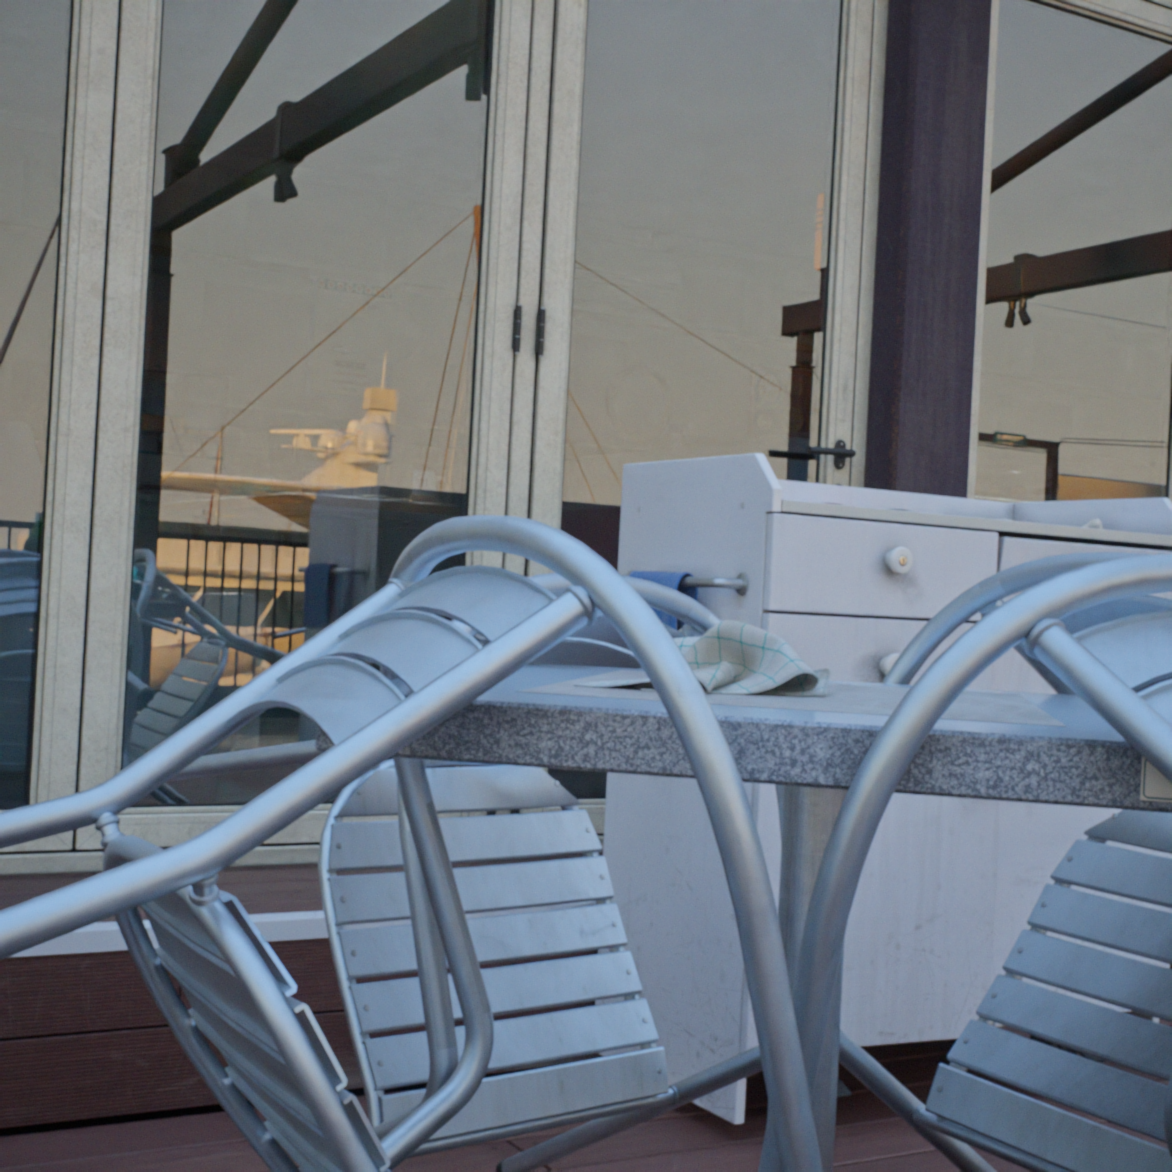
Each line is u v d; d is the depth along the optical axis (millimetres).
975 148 3794
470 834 1986
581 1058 2858
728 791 1057
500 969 1927
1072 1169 1649
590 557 1132
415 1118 1507
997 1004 1845
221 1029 1258
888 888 2572
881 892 2566
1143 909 1798
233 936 1017
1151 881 1812
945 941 2619
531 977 1946
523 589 1191
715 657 1502
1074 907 1864
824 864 1105
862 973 2553
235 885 2856
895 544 2594
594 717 1159
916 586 2617
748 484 2531
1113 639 1122
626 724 1155
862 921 2552
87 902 968
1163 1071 1648
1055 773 1100
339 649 1286
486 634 1147
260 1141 1377
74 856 2895
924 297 3725
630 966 2035
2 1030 2373
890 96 3756
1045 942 1861
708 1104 2541
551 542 1158
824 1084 1447
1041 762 1102
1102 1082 1686
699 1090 1988
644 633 1085
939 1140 1875
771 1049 1083
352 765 1057
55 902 958
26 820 1218
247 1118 1371
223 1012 1170
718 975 2535
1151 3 4232
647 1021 2003
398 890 1891
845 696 1478
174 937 1240
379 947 1841
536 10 3331
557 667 1786
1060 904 1880
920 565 2620
